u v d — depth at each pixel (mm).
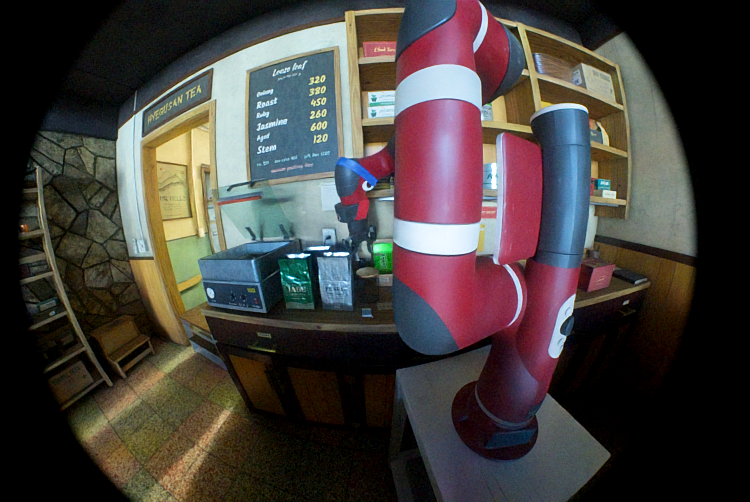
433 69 125
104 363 840
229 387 1072
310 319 626
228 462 567
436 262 172
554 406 243
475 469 190
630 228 541
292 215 1002
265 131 897
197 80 846
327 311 677
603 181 615
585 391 641
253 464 591
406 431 723
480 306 194
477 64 163
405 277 200
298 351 647
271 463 615
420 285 187
